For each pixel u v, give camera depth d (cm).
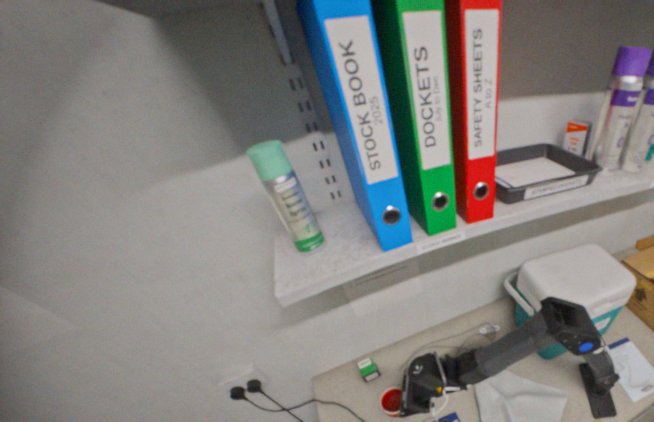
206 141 35.7
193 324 55.0
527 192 46.9
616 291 71.5
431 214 40.0
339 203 52.3
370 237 44.1
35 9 20.9
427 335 95.8
